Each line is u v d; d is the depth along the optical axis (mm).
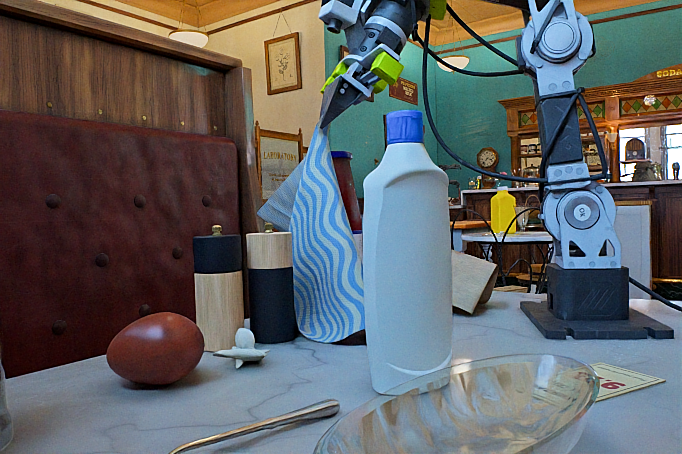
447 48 8717
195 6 7306
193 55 1098
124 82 992
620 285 578
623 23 7233
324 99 653
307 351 532
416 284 395
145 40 1002
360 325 536
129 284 932
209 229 1086
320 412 350
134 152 943
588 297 585
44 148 810
